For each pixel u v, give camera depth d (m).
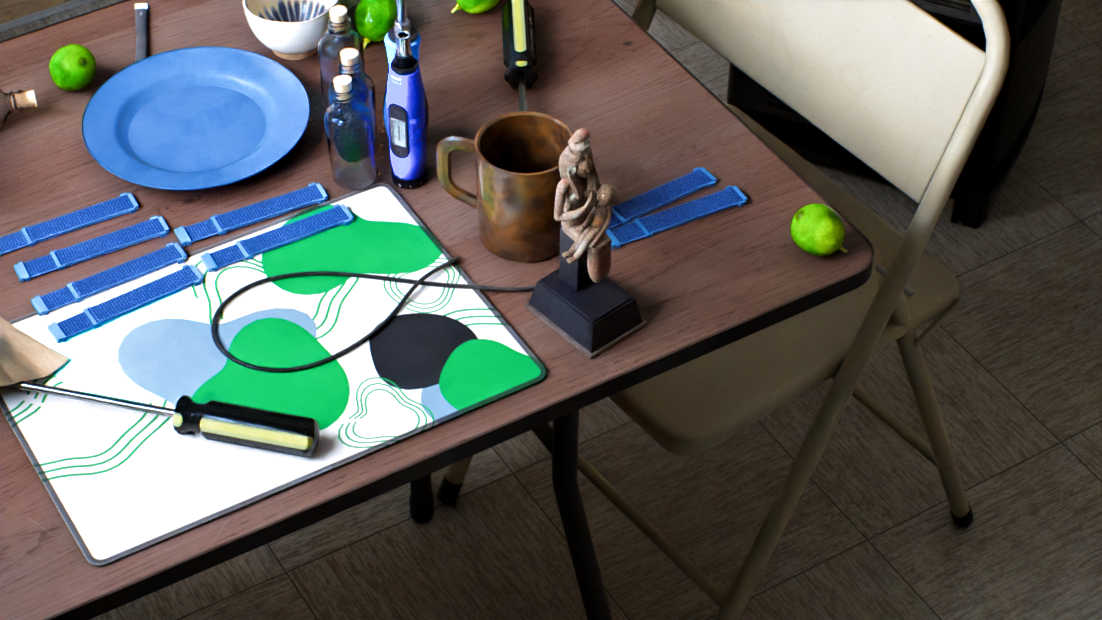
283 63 1.926
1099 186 2.967
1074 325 2.759
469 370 1.639
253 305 1.689
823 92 2.073
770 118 2.909
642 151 1.840
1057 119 3.076
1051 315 2.772
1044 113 3.086
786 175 1.819
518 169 1.760
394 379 1.631
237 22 1.972
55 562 1.497
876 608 2.414
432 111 1.877
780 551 2.475
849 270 1.732
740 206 1.787
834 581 2.443
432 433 1.594
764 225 1.771
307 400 1.614
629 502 2.310
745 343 2.096
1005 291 2.805
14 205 1.779
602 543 2.481
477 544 2.478
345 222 1.758
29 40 1.950
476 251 1.743
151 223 1.758
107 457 1.568
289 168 1.818
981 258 2.852
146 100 1.874
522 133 1.735
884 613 2.409
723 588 2.434
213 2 1.995
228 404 1.570
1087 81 3.145
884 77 2.019
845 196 2.261
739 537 2.490
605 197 1.604
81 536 1.512
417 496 2.474
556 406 1.620
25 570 1.491
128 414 1.600
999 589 2.435
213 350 1.652
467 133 1.855
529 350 1.656
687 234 1.762
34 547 1.507
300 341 1.660
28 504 1.536
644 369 1.652
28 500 1.539
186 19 1.975
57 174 1.809
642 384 2.053
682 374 2.064
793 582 2.441
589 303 1.656
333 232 1.754
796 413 2.638
